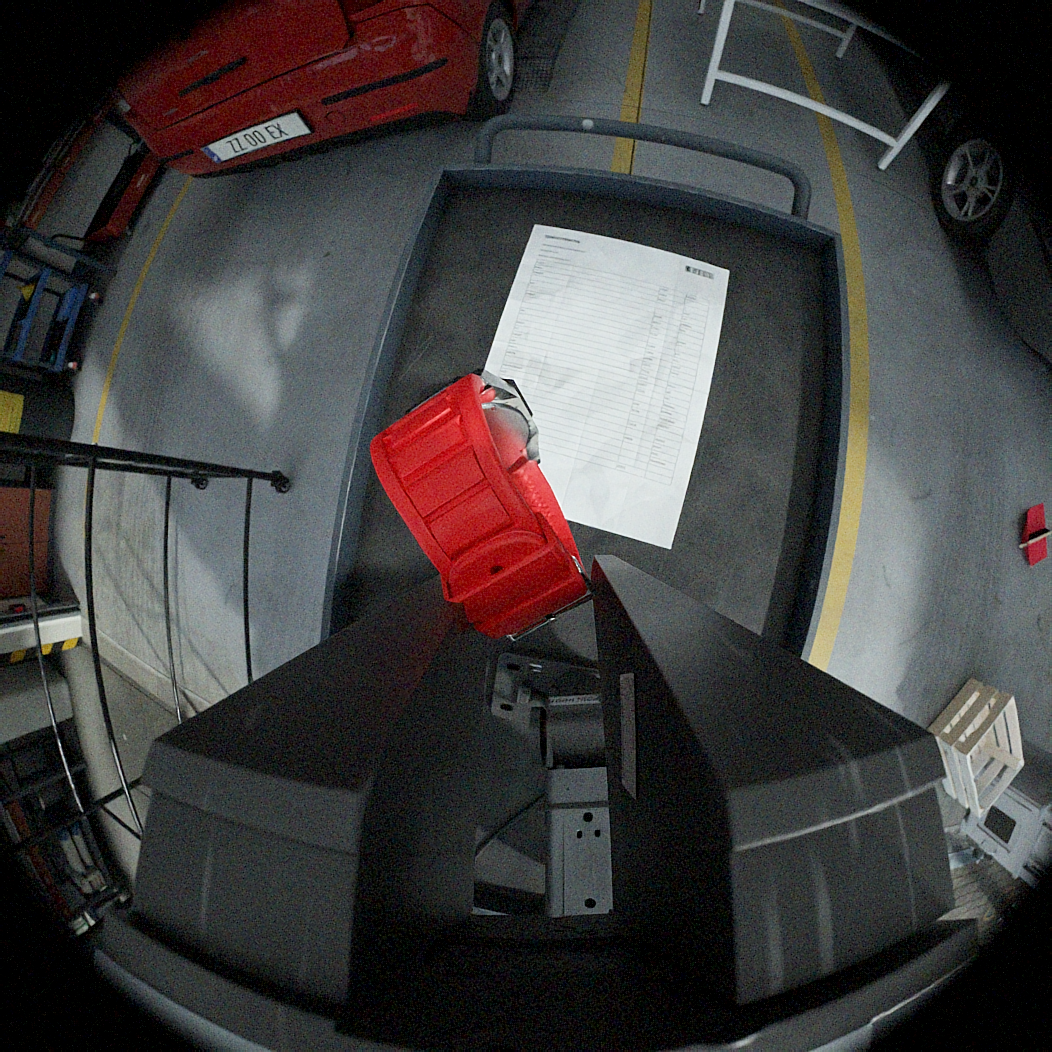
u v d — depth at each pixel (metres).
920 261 1.078
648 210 0.406
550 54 1.136
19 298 1.101
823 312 0.385
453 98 0.931
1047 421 0.991
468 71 0.838
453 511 0.076
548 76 1.198
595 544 0.423
